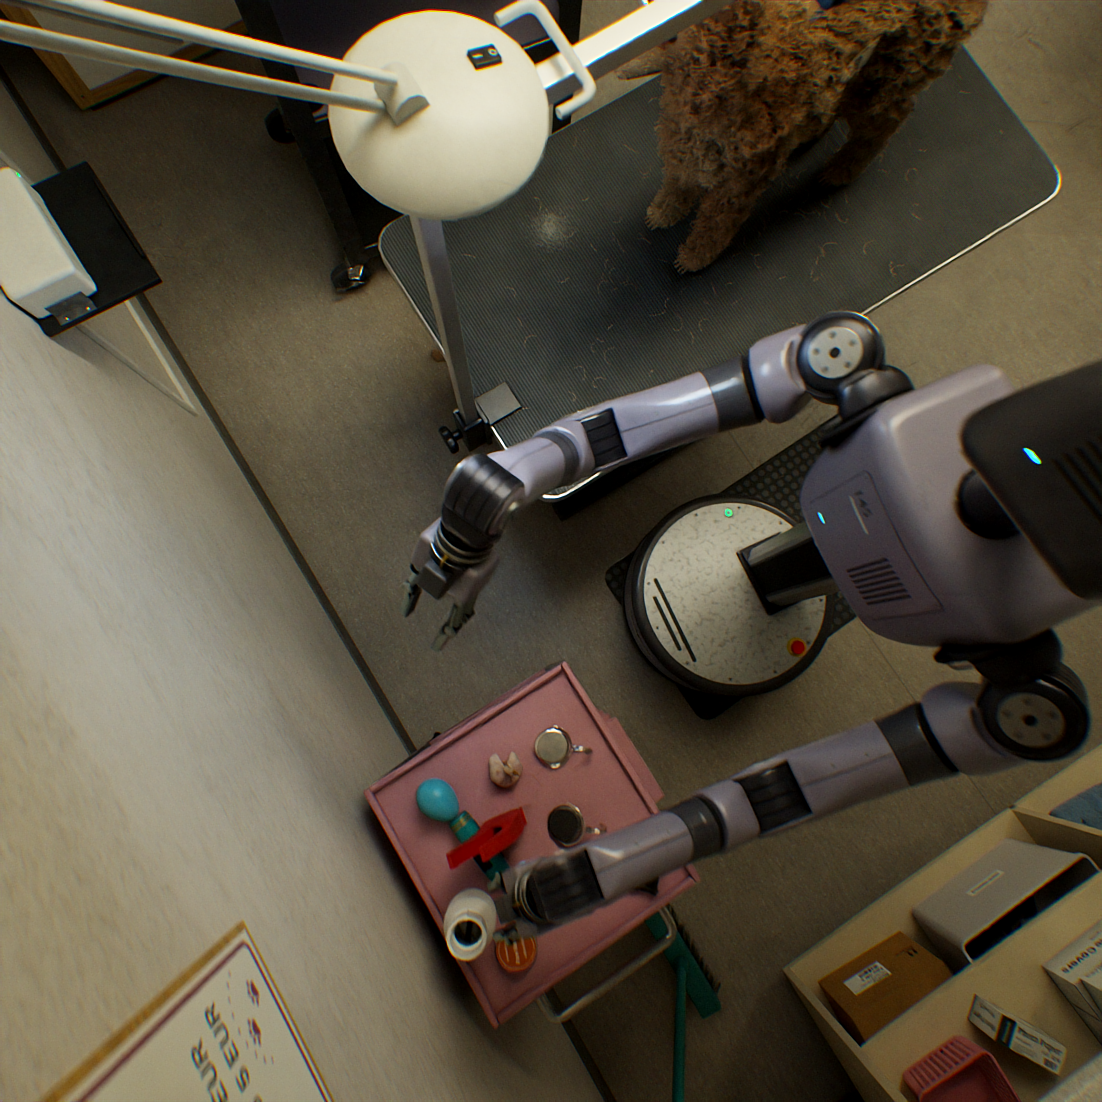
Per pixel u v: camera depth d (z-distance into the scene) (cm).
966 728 84.3
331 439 220.3
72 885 58.1
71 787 64.3
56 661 72.7
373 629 211.8
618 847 89.8
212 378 221.8
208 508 153.2
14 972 49.5
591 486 213.1
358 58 61.8
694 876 124.6
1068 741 79.9
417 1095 92.2
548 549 217.7
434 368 225.3
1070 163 244.9
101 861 62.5
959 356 232.9
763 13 85.3
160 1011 57.9
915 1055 154.6
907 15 104.8
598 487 213.1
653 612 189.0
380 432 221.3
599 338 139.5
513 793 127.3
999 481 62.1
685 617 189.1
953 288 236.5
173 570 114.7
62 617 78.2
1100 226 241.7
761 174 112.9
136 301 210.5
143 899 64.7
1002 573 78.5
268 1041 68.2
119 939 59.5
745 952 202.1
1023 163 148.8
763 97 101.4
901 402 82.1
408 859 123.3
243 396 221.3
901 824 209.3
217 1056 61.0
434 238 77.2
